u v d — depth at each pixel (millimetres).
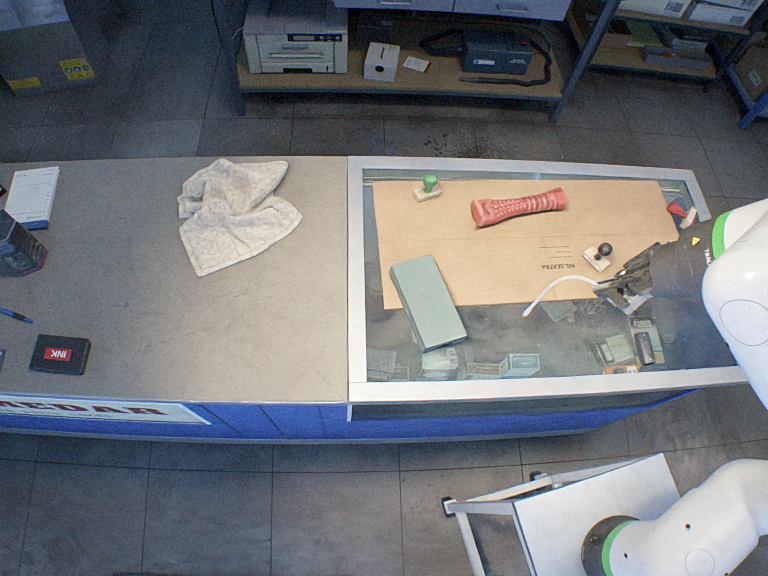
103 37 2472
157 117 2332
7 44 2075
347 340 920
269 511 1581
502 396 886
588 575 854
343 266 988
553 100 2300
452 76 2278
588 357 1368
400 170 1112
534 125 2434
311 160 1103
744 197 2327
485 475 1673
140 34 2623
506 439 1734
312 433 1450
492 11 1847
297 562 1510
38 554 1449
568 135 2421
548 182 1109
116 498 1558
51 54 2185
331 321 934
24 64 2198
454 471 1675
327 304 949
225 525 1549
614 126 2477
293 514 1581
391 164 1109
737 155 2461
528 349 1370
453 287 976
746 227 459
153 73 2475
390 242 1014
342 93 2457
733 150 2476
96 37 2370
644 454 1725
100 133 2273
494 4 1817
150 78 2457
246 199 1023
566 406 1300
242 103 2275
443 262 1000
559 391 894
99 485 1573
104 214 1013
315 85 2200
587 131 2444
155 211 1022
